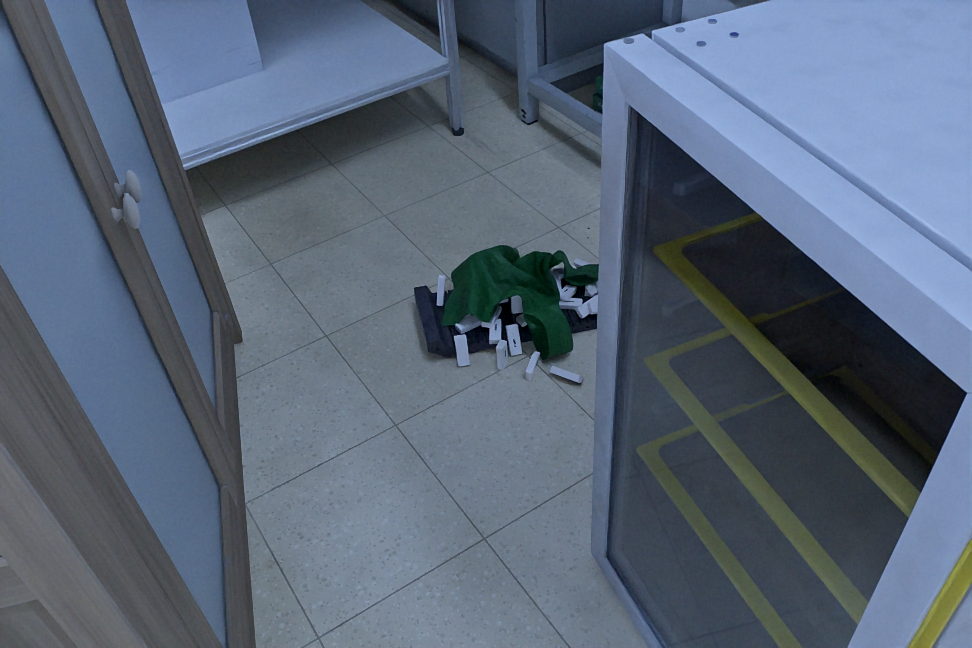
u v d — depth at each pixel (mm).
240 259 1992
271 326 1812
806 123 650
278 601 1336
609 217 884
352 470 1516
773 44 749
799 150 623
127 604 708
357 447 1554
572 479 1468
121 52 1231
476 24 2539
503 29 2423
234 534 1246
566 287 1767
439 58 2173
